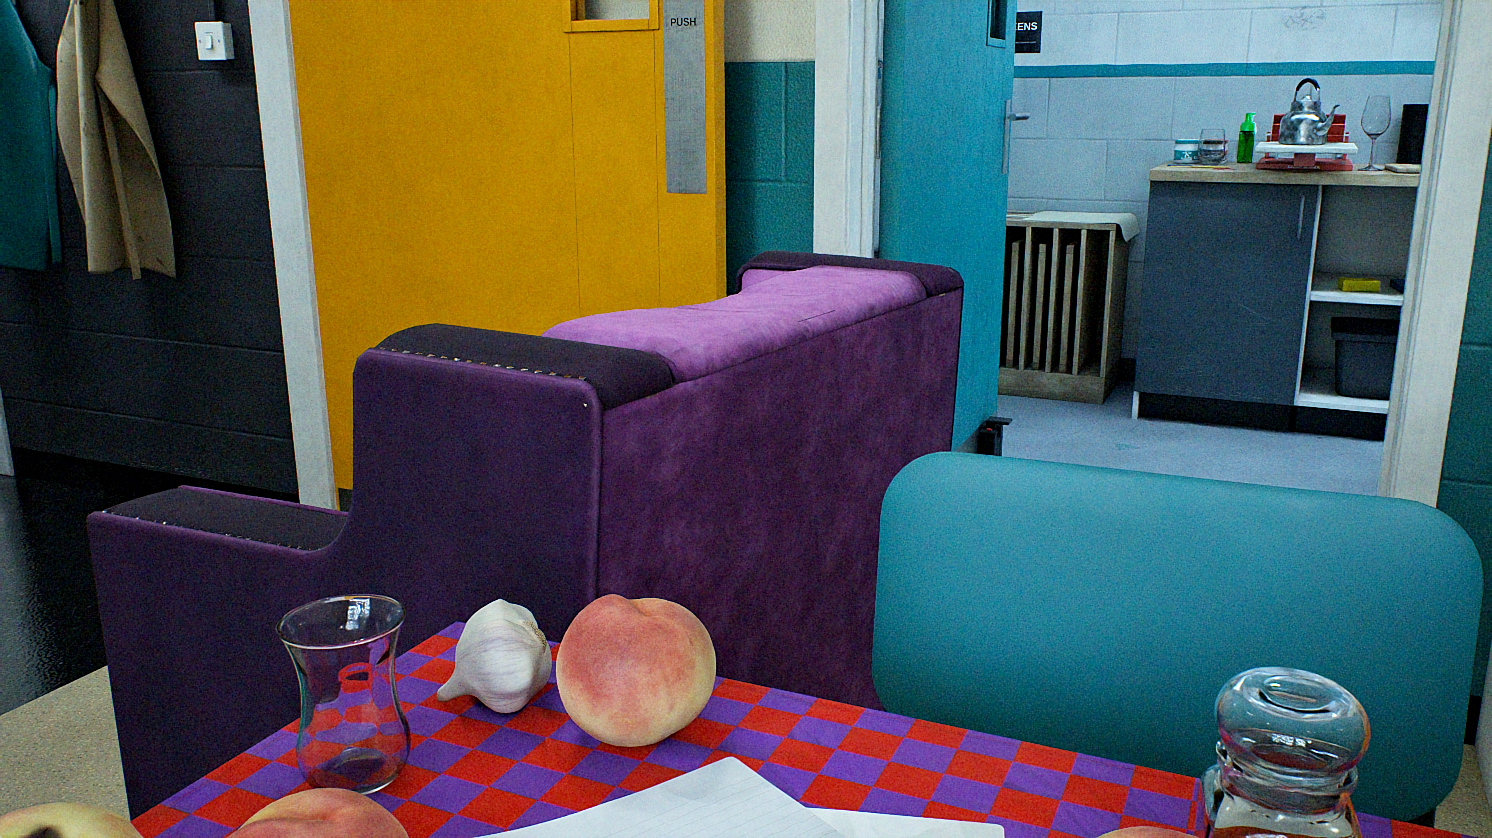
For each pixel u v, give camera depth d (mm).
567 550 1051
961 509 841
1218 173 3781
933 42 2499
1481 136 1828
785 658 1407
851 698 1601
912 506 854
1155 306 3973
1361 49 4080
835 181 2269
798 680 1449
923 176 2531
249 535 1334
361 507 1186
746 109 2326
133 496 3337
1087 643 818
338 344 2649
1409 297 1991
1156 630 801
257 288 2966
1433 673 745
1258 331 3859
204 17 2836
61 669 2332
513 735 644
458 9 2323
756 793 588
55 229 3125
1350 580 756
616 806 577
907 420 1595
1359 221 4190
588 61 2233
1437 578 738
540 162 2326
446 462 1111
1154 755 810
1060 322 4443
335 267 2601
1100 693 818
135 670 1478
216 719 1405
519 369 1065
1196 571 788
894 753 625
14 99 3096
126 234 3015
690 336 1157
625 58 2200
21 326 3372
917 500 853
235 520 1391
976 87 2851
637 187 2251
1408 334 1993
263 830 434
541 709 671
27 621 2547
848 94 2235
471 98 2358
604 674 597
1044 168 4603
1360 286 3841
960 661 852
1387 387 3859
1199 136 4351
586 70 2239
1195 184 3836
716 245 2213
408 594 1173
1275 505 769
